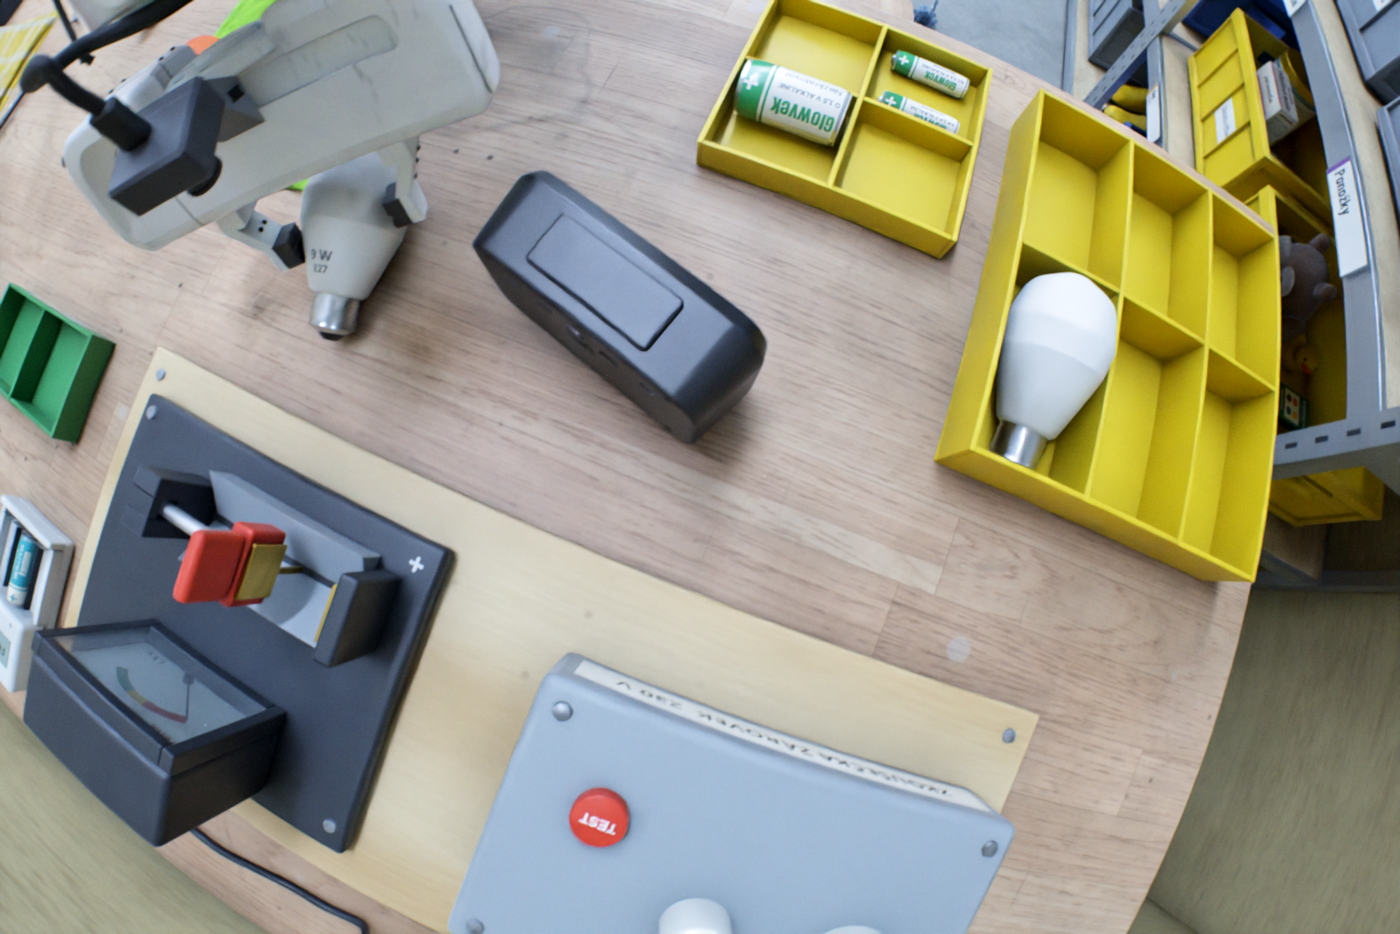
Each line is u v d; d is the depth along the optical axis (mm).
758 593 273
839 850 196
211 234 305
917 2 1391
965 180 287
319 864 235
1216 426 284
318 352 292
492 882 193
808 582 274
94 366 281
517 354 291
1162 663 265
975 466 263
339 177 244
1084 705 262
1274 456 432
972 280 300
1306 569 640
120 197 132
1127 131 322
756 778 201
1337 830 440
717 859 195
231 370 290
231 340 293
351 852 237
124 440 271
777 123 296
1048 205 306
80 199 314
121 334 295
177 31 341
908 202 304
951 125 299
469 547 264
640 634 258
